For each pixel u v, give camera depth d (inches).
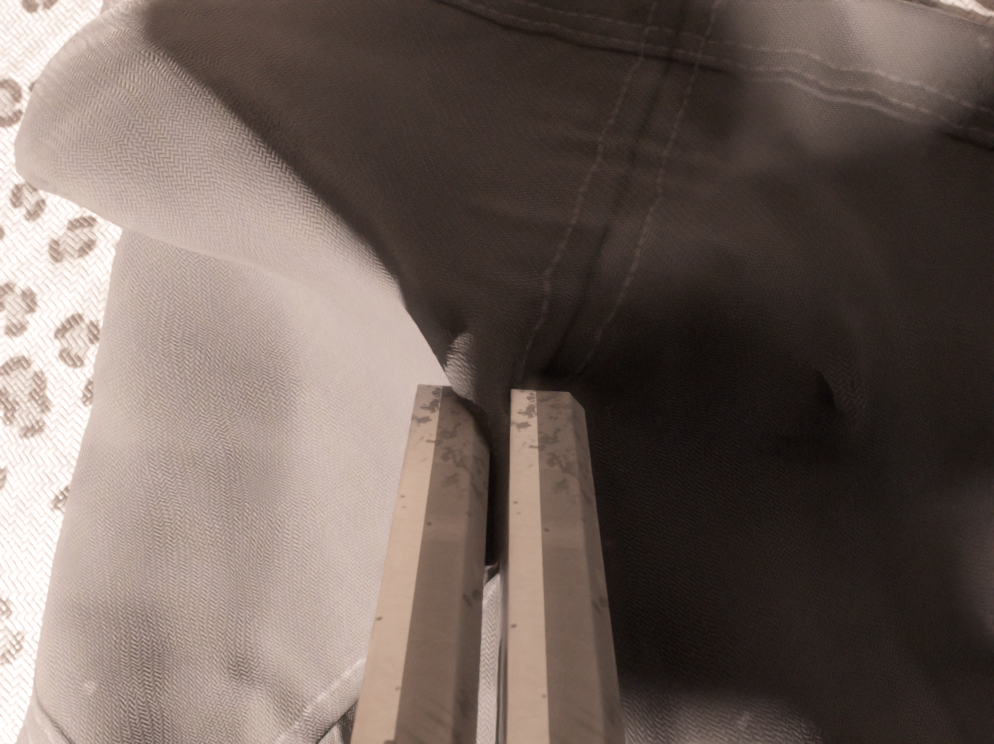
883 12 5.64
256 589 5.03
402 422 4.66
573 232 4.54
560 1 5.88
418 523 3.12
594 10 5.83
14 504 5.85
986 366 5.01
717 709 4.00
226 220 3.84
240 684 5.05
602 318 4.26
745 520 4.41
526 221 4.59
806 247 4.71
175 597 4.94
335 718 5.15
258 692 5.07
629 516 4.24
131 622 4.91
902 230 5.16
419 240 4.24
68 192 3.92
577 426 3.74
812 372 4.38
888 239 5.07
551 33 5.78
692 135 5.33
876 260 4.91
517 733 2.39
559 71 5.61
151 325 4.75
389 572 2.90
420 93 5.16
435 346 3.83
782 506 4.47
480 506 3.29
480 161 4.94
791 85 5.56
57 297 6.11
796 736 4.01
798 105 5.50
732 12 5.76
